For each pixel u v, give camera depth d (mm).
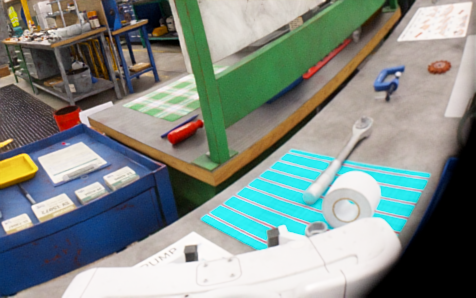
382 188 343
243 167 720
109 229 688
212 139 653
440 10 812
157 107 1111
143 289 157
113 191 699
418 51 669
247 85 686
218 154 644
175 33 5991
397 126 460
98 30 4140
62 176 895
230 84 669
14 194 854
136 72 4371
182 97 1127
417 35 757
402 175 338
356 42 967
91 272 191
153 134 917
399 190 314
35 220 704
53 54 5232
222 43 705
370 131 493
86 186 816
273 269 135
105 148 1021
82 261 657
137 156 857
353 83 721
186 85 1235
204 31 652
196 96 1092
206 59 648
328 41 819
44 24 12715
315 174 473
